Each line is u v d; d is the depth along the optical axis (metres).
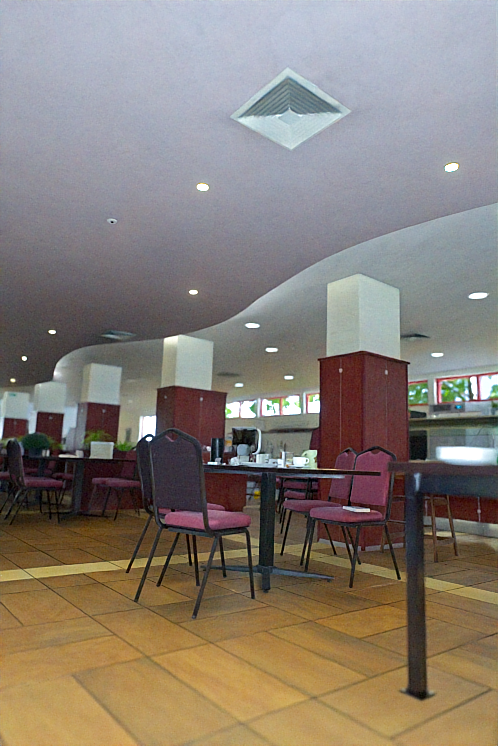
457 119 2.625
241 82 2.431
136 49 2.261
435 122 2.654
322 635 2.329
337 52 2.232
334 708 1.632
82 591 2.912
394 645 2.237
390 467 1.903
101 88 2.510
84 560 3.778
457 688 1.821
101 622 2.382
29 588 2.929
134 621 2.417
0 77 2.464
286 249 4.299
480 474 1.631
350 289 5.344
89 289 5.544
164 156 3.051
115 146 2.973
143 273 4.996
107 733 1.428
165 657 1.993
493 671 1.991
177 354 8.113
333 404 5.279
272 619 2.537
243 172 3.185
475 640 2.351
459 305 6.177
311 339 8.147
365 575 3.665
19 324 7.177
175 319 6.587
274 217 3.750
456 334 7.489
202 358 8.405
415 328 7.262
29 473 9.902
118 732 1.436
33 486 5.655
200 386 8.316
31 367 10.713
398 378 5.383
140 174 3.256
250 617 2.555
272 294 6.061
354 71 2.335
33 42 2.246
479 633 2.453
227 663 1.960
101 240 4.274
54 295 5.804
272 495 3.574
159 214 3.778
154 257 4.588
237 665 1.944
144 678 1.795
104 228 4.047
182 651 2.063
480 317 6.620
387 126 2.701
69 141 2.944
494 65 2.267
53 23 2.143
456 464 1.700
